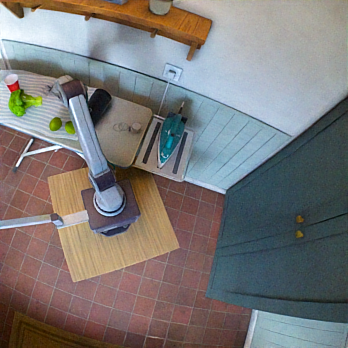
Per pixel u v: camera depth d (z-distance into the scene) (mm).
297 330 1117
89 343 1255
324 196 830
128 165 982
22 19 828
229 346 1490
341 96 838
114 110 1080
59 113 990
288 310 749
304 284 745
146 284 1572
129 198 851
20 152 1702
